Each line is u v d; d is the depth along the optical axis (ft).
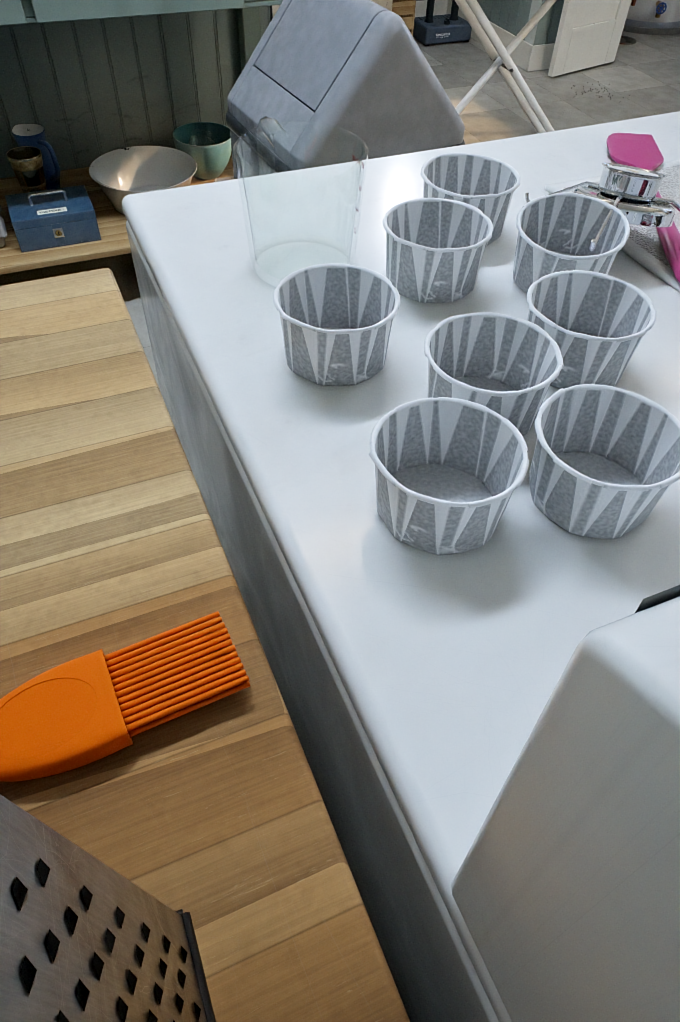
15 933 0.358
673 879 0.389
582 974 0.535
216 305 1.596
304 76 4.246
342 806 1.328
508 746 0.935
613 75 11.719
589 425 1.272
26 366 1.508
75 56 6.804
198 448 1.871
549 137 2.287
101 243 6.428
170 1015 0.616
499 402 1.226
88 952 0.459
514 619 1.066
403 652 1.023
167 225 1.830
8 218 6.669
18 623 1.091
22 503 1.253
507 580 1.114
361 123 4.164
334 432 1.329
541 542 1.167
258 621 1.716
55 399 1.440
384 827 1.038
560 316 1.540
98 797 0.923
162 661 1.013
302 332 1.338
